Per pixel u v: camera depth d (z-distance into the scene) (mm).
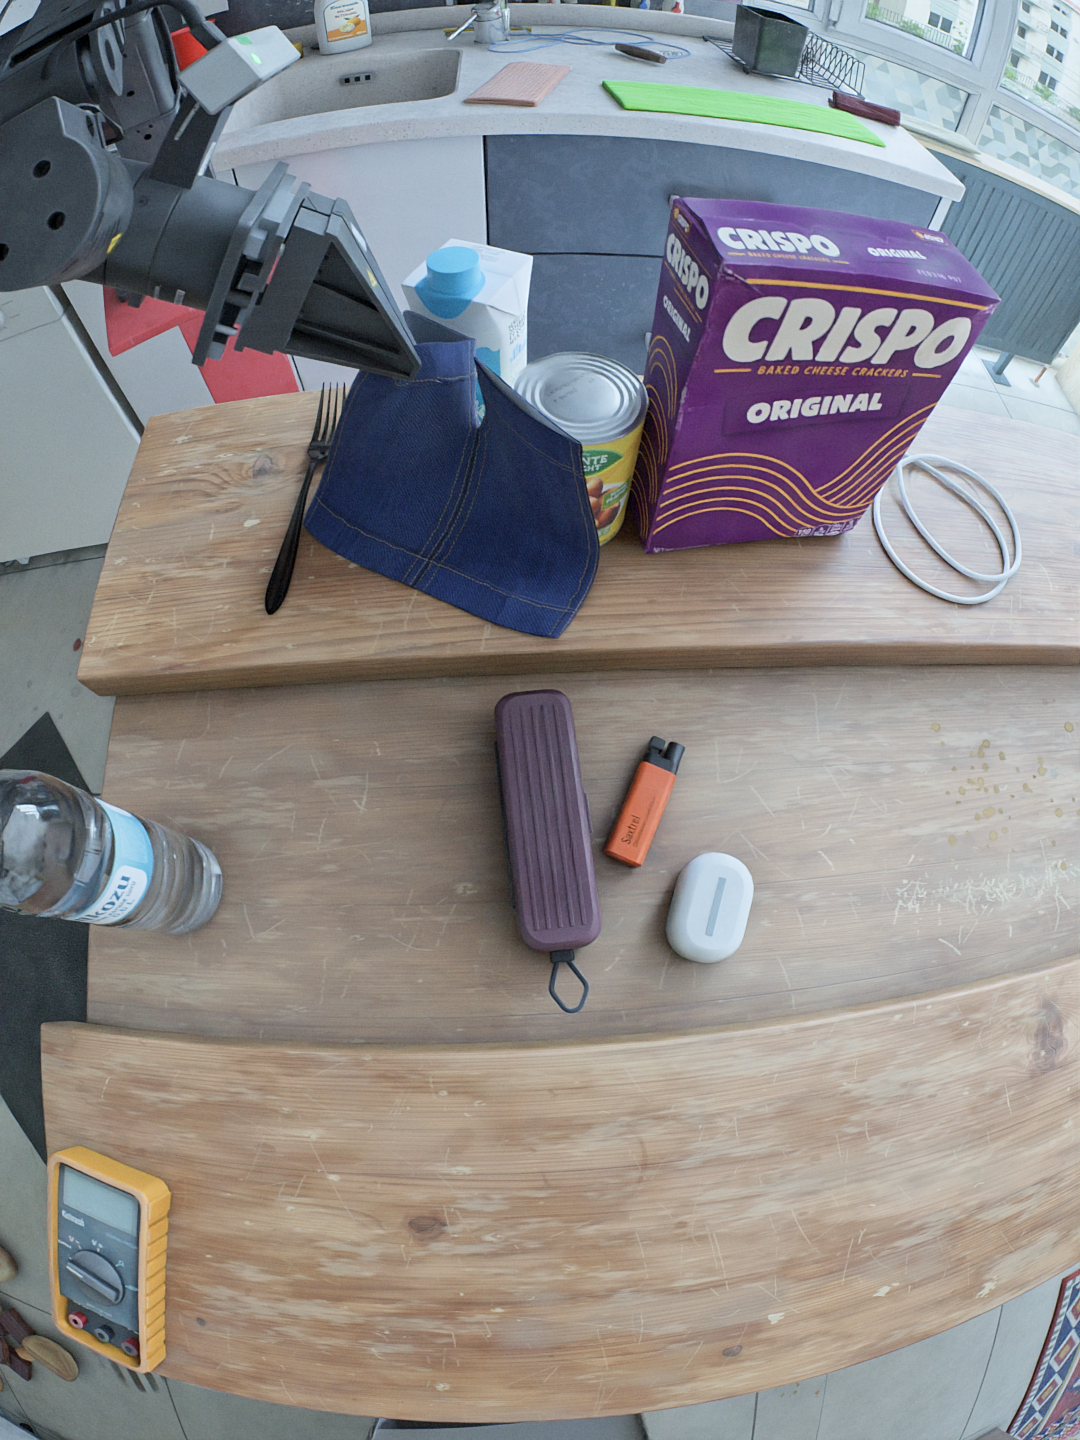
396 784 404
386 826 396
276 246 203
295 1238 284
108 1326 241
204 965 365
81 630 1339
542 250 770
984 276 1309
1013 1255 267
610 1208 294
